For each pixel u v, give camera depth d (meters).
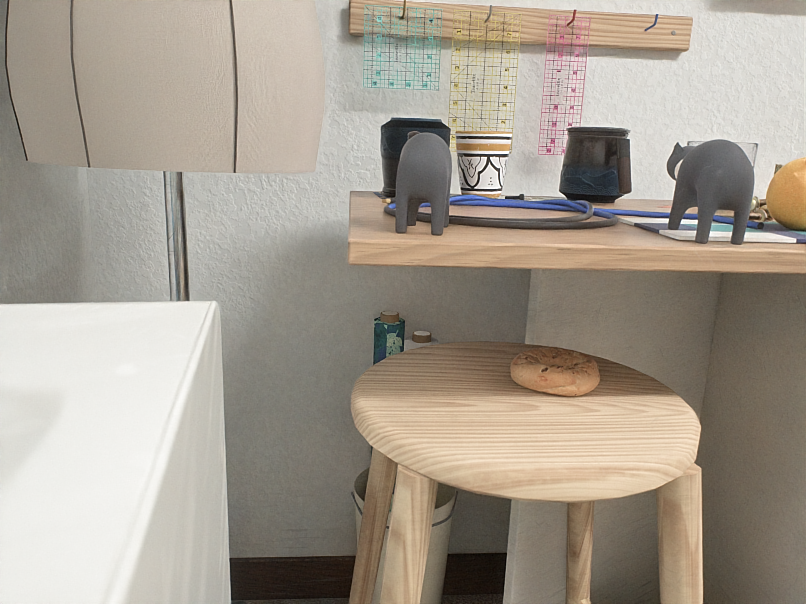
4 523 0.163
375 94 0.997
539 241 0.514
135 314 0.353
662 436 0.542
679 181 0.556
